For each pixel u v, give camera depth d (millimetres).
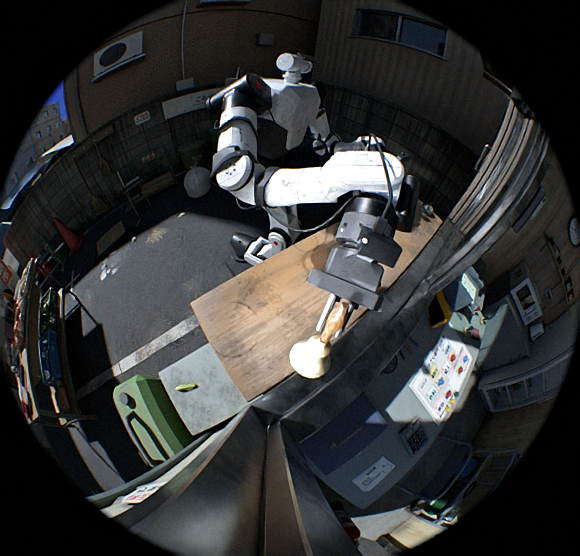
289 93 346
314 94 416
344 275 250
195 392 647
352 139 1926
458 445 370
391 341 374
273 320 449
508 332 728
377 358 354
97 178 1459
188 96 1485
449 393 484
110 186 1739
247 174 283
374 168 213
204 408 616
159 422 501
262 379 376
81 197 1398
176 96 1408
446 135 937
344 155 229
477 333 639
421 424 436
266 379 376
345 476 362
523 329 547
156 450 410
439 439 820
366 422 414
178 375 673
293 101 370
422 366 576
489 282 1100
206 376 692
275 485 82
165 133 1805
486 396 845
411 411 486
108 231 1735
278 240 947
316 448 373
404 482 630
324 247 576
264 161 642
